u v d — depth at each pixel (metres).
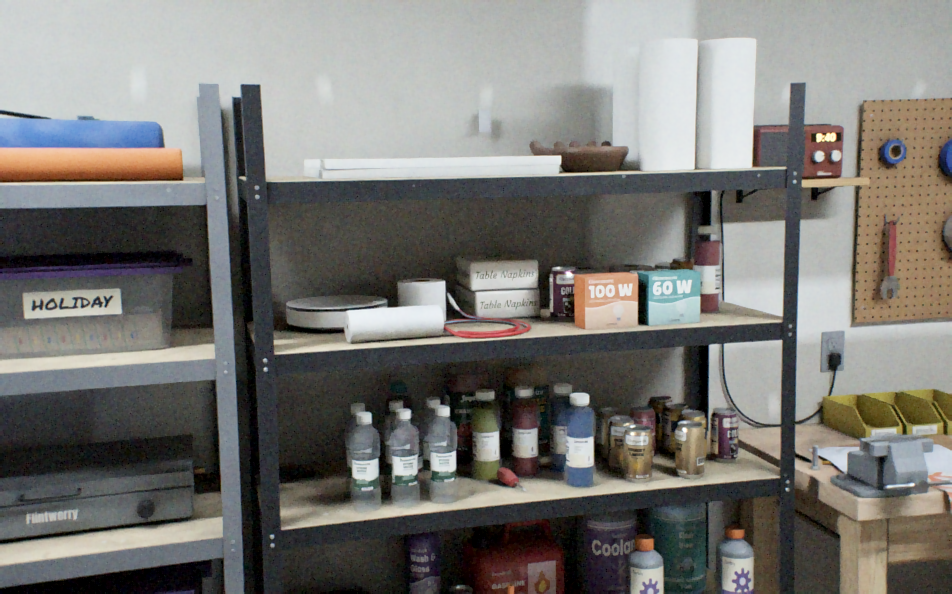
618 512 2.626
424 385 2.673
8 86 2.338
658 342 2.316
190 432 2.535
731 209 2.833
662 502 2.370
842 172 2.904
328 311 2.293
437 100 2.585
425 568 2.577
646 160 2.341
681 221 2.800
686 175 2.279
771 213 2.865
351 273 2.586
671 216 2.789
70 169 1.977
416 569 2.578
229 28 2.438
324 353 2.123
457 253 2.650
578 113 2.684
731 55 2.321
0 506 2.112
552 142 2.677
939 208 2.970
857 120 2.894
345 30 2.506
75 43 2.361
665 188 2.271
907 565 3.127
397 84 2.554
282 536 2.151
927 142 2.932
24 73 2.343
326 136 2.526
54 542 2.118
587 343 2.272
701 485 2.390
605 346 2.284
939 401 3.024
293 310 2.332
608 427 2.481
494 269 2.436
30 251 2.392
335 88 2.517
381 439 2.662
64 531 2.144
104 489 2.152
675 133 2.308
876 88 2.895
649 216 2.773
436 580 2.597
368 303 2.453
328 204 2.548
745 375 2.911
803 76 2.835
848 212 2.925
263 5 2.451
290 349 2.130
